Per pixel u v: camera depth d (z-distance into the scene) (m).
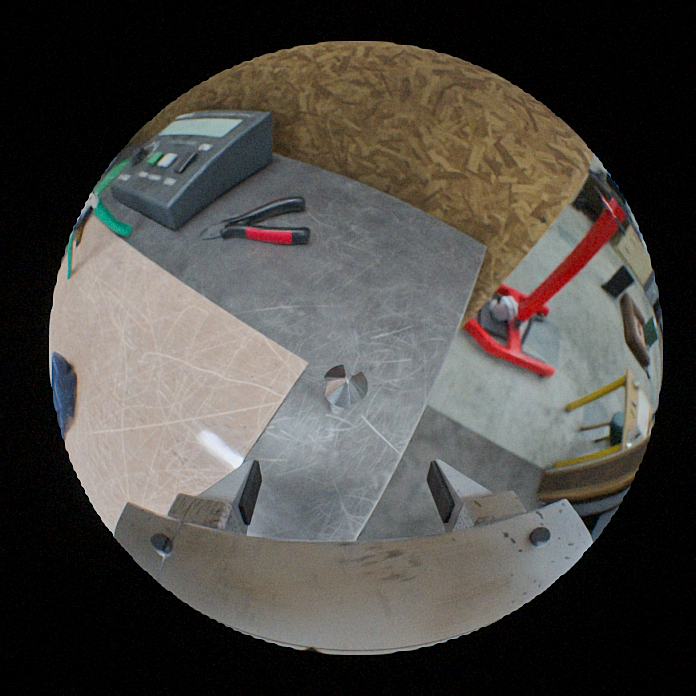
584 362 1.442
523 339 1.300
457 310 0.261
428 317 0.251
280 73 0.214
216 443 0.176
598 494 0.683
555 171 0.190
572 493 0.810
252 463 0.096
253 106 0.278
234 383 0.196
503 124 0.183
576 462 0.962
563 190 0.201
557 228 2.118
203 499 0.066
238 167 0.272
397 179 0.307
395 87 0.200
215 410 0.185
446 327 0.250
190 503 0.063
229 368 0.200
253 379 0.200
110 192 0.283
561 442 1.181
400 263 0.274
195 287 0.228
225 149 0.234
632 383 0.810
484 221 0.293
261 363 0.206
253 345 0.211
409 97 0.206
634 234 1.892
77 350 0.175
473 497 0.077
